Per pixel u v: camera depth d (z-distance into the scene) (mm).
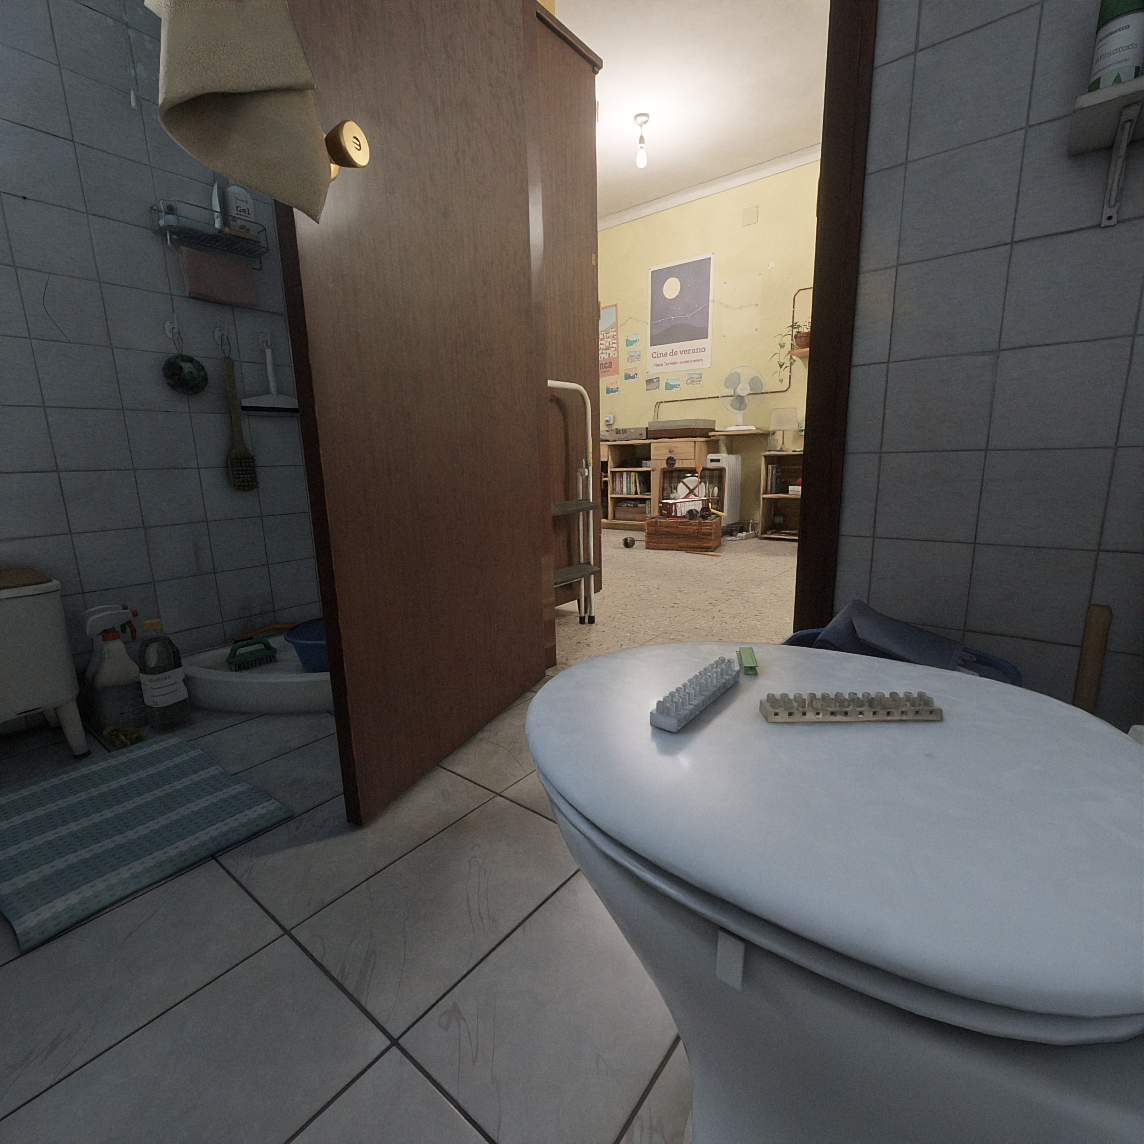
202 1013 668
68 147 1347
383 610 1003
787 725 408
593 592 2157
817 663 530
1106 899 250
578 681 504
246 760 1234
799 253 4011
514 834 969
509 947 746
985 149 861
